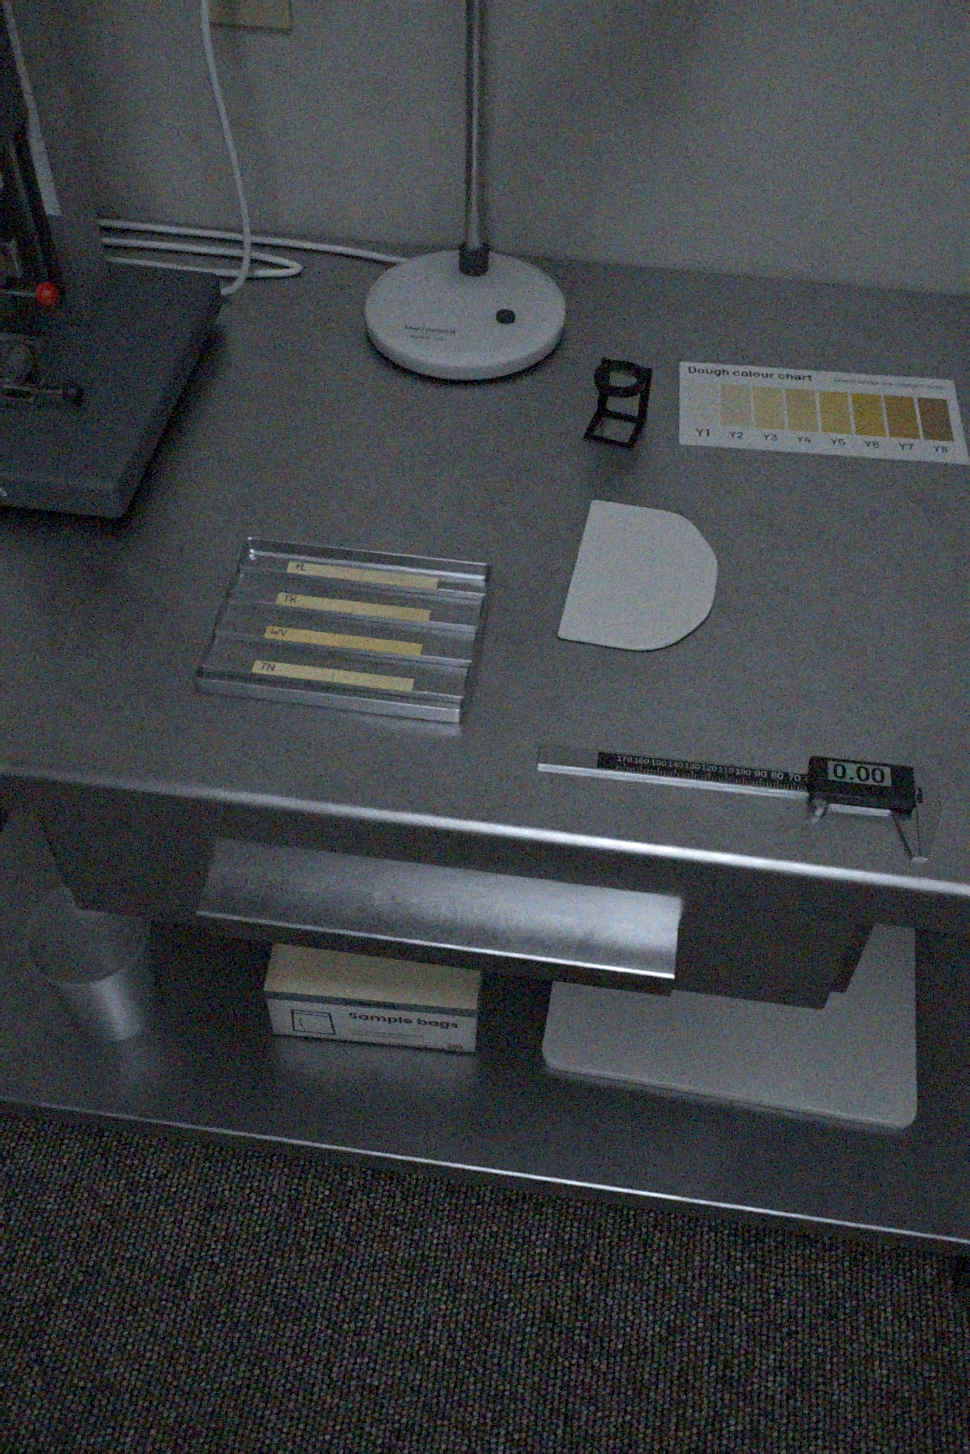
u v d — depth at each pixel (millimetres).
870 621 908
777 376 1072
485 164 1143
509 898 870
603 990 1396
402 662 877
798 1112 1329
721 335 1109
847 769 814
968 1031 1386
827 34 1027
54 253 1039
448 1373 1364
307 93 1120
